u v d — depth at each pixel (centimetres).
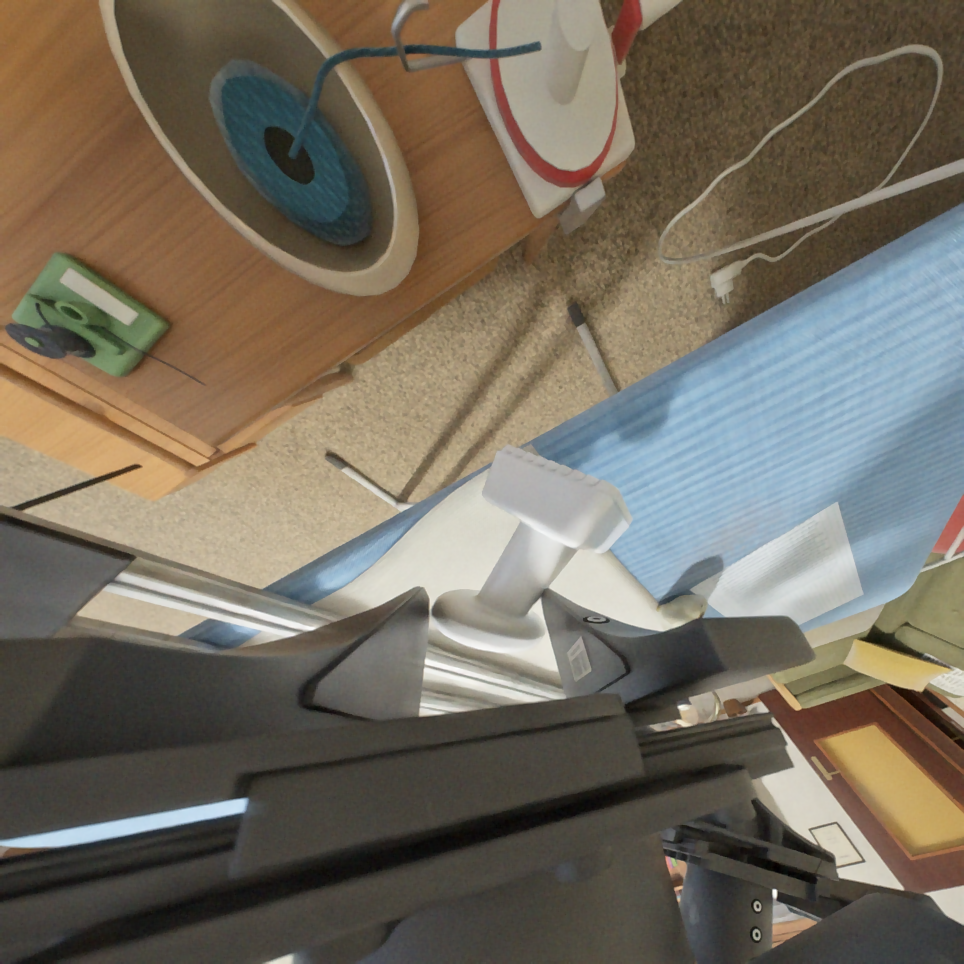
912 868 220.5
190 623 104.6
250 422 32.6
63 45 17.7
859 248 66.8
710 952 17.5
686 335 72.2
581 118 21.0
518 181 24.1
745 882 19.8
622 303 65.4
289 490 79.5
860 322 13.5
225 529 83.5
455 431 77.2
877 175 59.1
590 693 9.6
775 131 52.3
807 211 60.8
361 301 27.6
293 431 70.2
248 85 17.7
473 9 19.3
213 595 15.3
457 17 19.4
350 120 20.6
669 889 5.4
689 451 16.5
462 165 23.4
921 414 17.8
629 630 8.5
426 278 27.4
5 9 16.8
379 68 20.0
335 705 5.5
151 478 59.7
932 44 49.4
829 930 7.7
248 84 17.6
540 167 22.6
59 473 67.0
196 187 19.3
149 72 17.5
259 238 20.8
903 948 6.8
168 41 17.5
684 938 5.2
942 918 7.4
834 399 16.0
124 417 52.4
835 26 46.4
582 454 15.3
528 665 30.6
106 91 18.8
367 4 18.6
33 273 23.0
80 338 24.9
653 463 16.6
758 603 30.9
